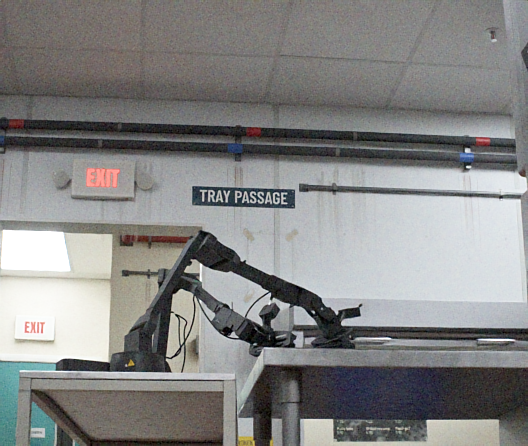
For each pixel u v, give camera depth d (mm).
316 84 5600
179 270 2824
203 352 5372
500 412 3186
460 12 4896
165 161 5667
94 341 8777
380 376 2650
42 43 5177
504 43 5164
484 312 5396
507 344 5421
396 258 5621
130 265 7394
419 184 5757
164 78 5537
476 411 3161
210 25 5028
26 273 8806
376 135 5727
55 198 5552
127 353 2667
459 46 5201
